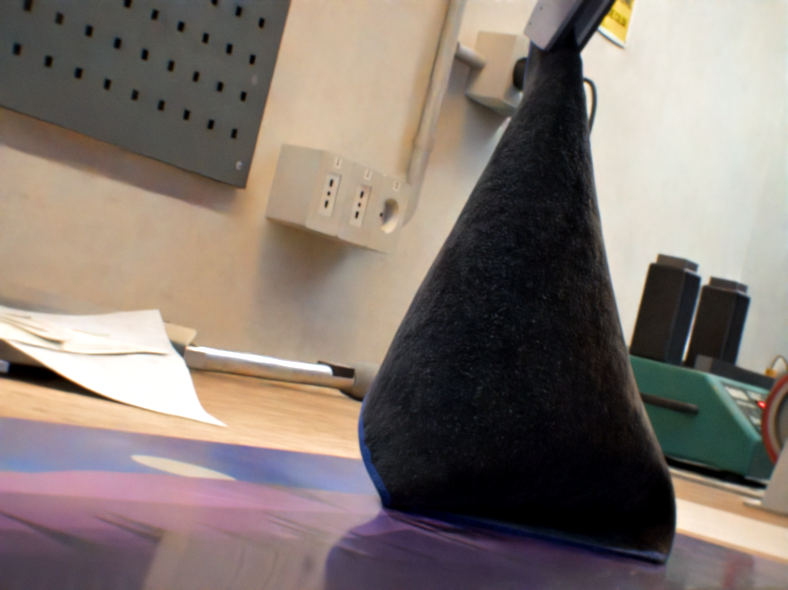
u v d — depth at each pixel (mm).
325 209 1696
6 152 1385
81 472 563
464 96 1985
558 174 738
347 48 1766
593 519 747
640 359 1910
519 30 2066
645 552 739
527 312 718
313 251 1783
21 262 1423
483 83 1969
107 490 534
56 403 802
